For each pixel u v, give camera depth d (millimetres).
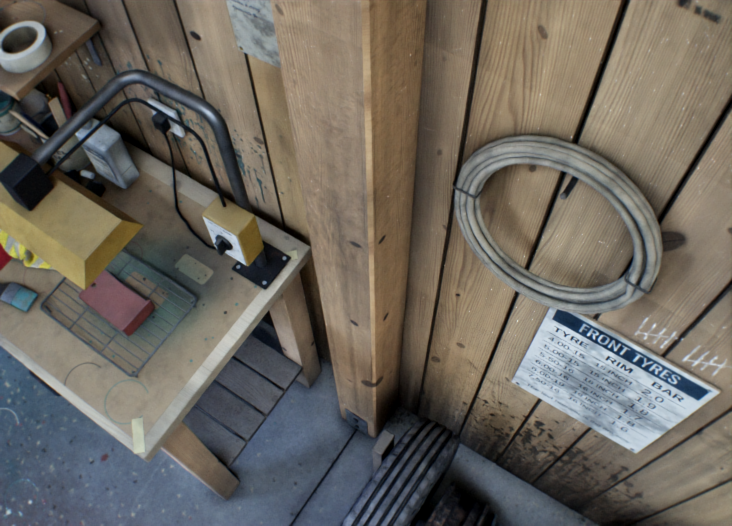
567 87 809
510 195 1045
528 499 2136
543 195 998
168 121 1525
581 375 1352
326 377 2347
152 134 1689
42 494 2155
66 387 1440
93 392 1434
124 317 1472
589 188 927
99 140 1556
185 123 1526
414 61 886
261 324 2446
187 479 2182
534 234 1088
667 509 1662
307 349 2089
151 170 1716
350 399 2009
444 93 951
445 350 1681
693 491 1488
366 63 771
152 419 1405
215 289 1550
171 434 1516
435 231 1265
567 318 1214
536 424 1714
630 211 857
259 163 1468
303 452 2223
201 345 1485
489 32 812
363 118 855
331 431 2256
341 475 2186
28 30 1317
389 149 971
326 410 2291
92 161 1661
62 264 1094
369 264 1190
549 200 999
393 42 798
